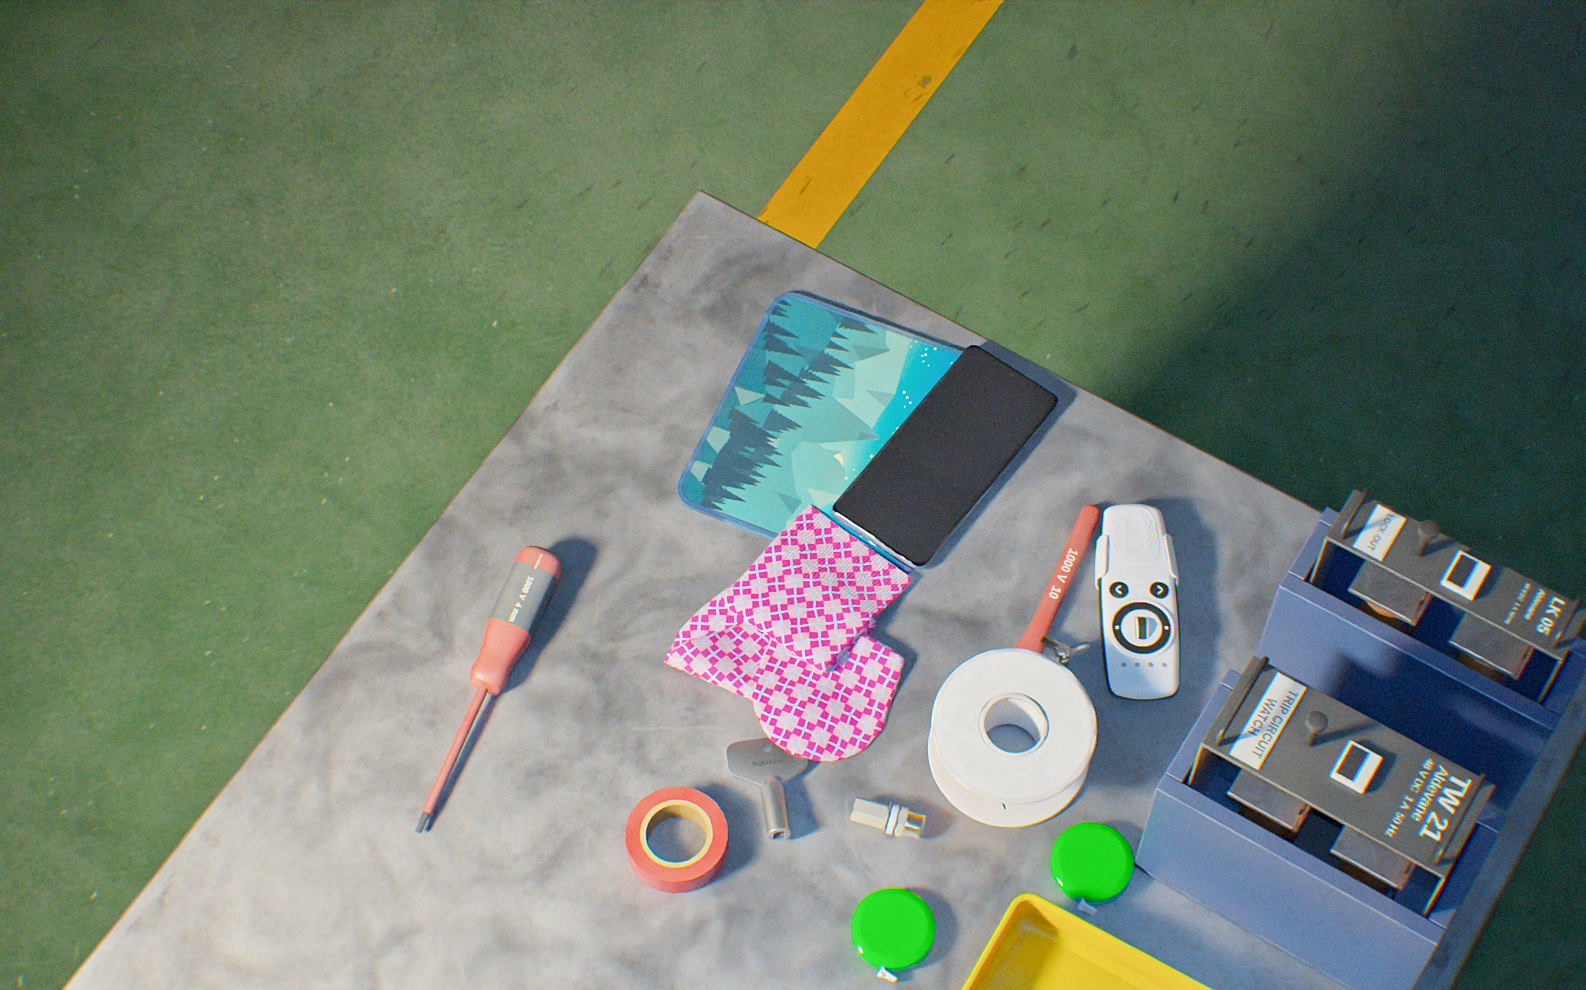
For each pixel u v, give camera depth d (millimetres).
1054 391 1797
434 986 1590
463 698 1683
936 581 1726
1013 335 2831
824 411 1784
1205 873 1576
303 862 1629
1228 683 1557
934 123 2968
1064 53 3018
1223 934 1608
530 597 1688
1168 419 2780
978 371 1791
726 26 3035
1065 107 2980
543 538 1740
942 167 2939
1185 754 1535
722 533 1742
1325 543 1549
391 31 3029
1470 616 1570
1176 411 2785
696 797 1630
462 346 2821
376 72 3000
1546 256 2884
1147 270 2872
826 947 1603
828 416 1782
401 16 3040
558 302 2849
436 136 2957
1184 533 1744
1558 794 2574
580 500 1754
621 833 1639
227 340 2824
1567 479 2747
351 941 1604
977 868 1629
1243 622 1712
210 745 2594
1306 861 1503
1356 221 2905
